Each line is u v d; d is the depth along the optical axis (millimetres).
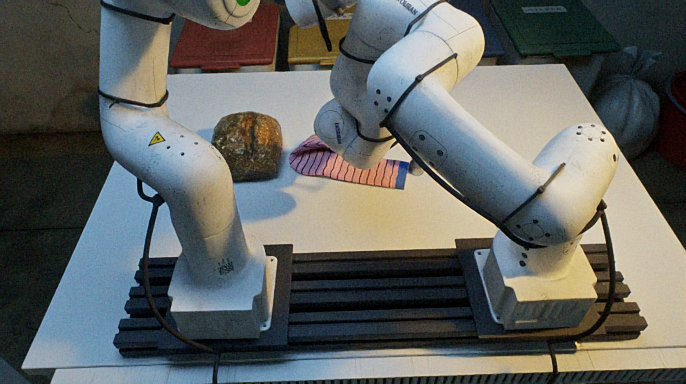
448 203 908
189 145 518
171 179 512
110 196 932
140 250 840
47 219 1852
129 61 531
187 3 438
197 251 591
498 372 684
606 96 1870
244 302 624
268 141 934
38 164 2071
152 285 770
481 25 1648
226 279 638
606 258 766
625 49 1837
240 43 1584
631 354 701
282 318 692
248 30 1644
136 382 681
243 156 915
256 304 645
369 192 930
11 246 1763
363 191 933
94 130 2226
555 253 614
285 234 860
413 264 762
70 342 721
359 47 605
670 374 706
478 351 703
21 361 1456
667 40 2029
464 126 470
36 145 2160
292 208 904
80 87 2062
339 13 646
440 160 496
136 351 694
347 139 736
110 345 717
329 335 680
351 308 736
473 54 548
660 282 781
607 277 741
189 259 616
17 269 1691
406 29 557
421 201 912
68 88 2063
